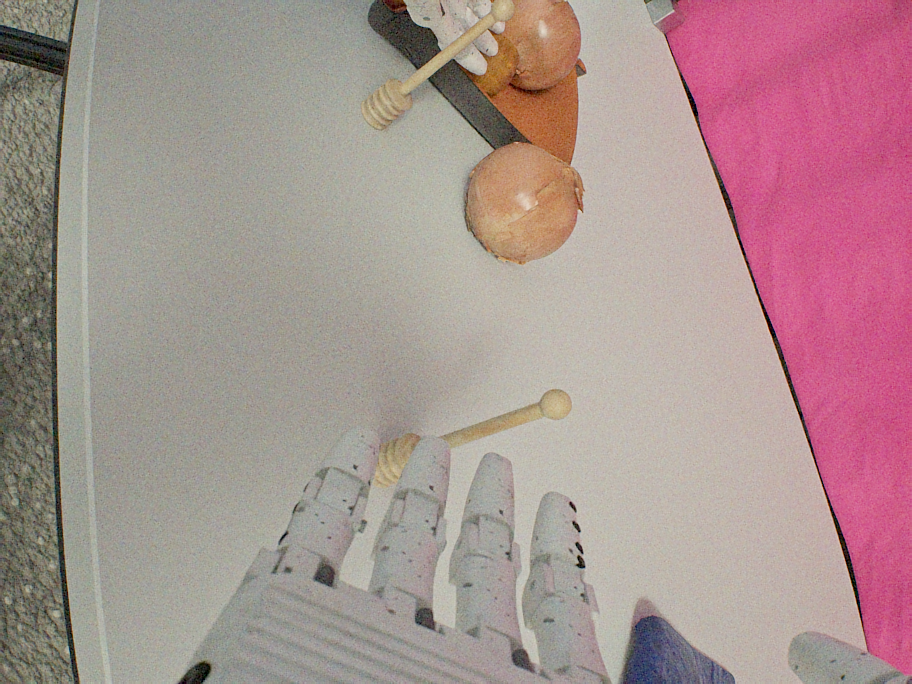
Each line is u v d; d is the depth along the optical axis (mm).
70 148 293
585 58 762
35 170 1062
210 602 256
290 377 318
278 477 296
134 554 242
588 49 780
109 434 250
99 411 250
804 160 941
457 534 362
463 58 425
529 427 443
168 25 337
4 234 993
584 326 546
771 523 688
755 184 982
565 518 199
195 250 305
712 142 1012
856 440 846
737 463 677
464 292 442
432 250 433
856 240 874
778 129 959
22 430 927
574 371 510
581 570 185
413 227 427
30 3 1127
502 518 186
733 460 672
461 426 394
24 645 823
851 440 850
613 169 708
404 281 402
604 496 480
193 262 302
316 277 352
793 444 825
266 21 392
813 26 944
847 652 134
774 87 960
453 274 440
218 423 284
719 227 915
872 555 831
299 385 320
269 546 282
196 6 355
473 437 298
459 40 388
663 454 568
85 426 246
